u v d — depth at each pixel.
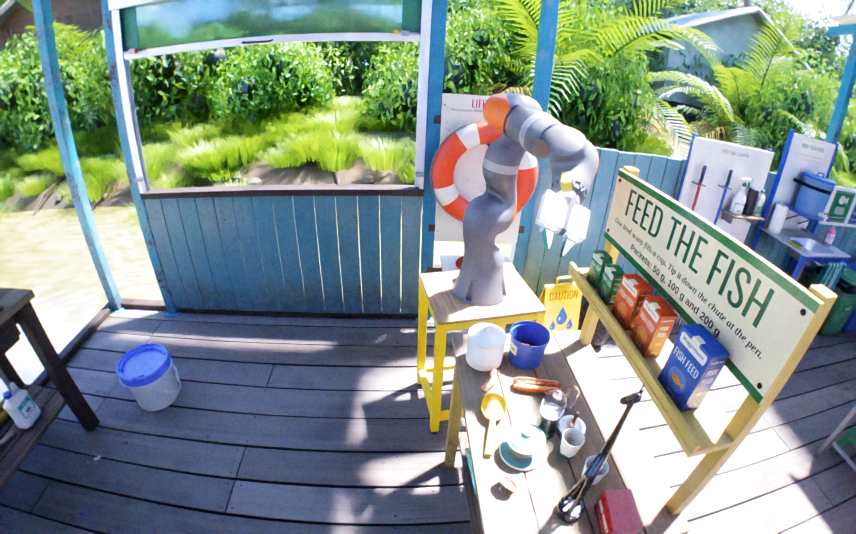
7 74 5.317
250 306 2.498
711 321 0.677
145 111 7.272
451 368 2.107
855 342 2.462
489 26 6.569
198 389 1.911
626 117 7.146
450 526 1.398
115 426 1.579
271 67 6.646
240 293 2.443
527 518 0.752
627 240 1.010
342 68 10.937
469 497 1.319
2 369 1.294
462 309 1.569
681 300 0.776
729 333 0.625
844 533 1.132
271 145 6.537
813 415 1.818
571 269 1.168
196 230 2.198
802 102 7.499
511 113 1.170
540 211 0.921
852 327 2.568
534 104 1.258
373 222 2.289
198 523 1.255
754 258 0.570
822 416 1.800
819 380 2.092
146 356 1.767
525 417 1.021
